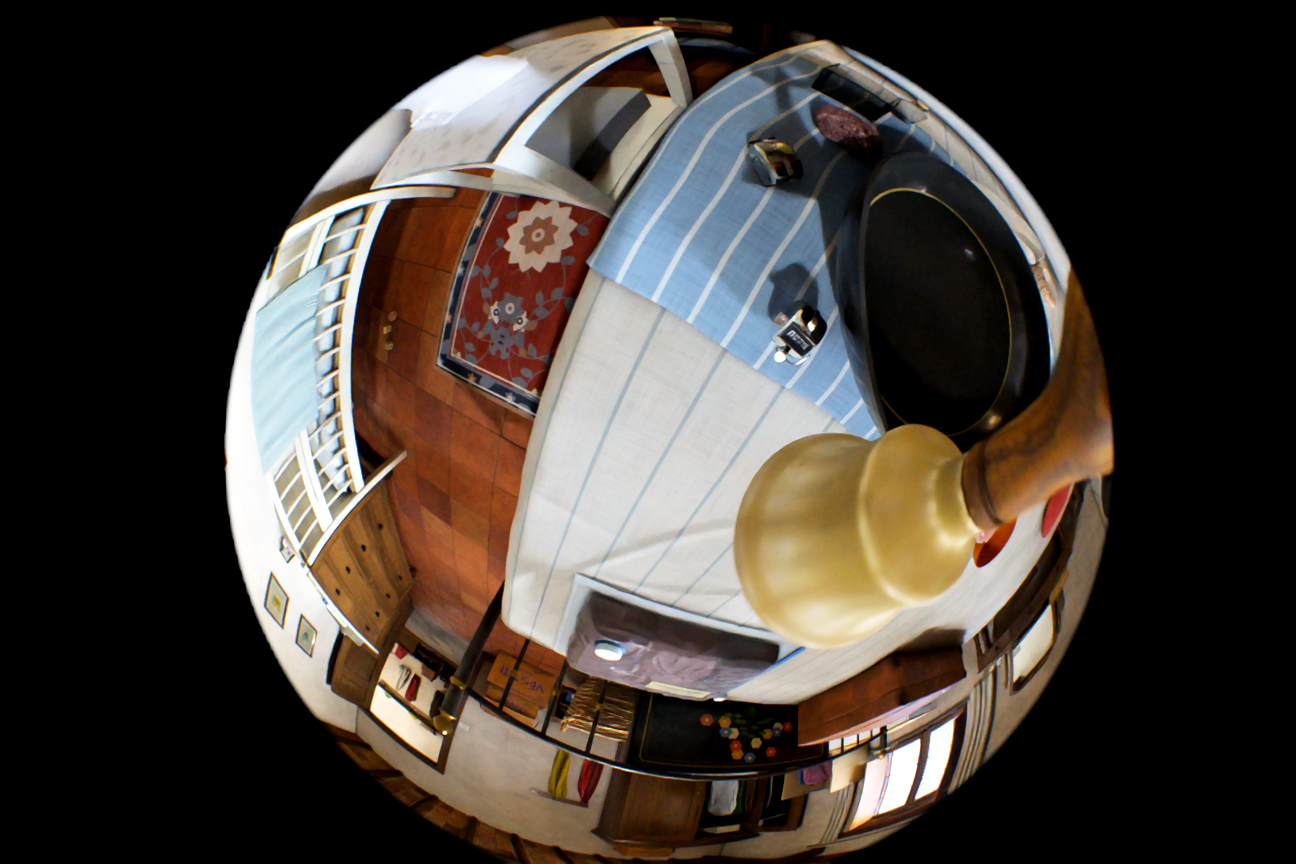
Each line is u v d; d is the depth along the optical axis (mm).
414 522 1470
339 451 661
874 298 205
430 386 984
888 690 445
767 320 243
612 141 369
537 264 740
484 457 1109
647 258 228
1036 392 136
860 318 150
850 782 814
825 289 221
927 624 464
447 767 837
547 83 80
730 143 161
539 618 546
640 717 619
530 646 2023
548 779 1476
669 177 187
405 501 1384
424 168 127
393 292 783
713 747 587
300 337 237
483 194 609
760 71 75
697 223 209
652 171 187
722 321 249
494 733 1715
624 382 292
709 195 194
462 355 902
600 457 337
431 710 2604
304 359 301
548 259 732
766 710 745
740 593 418
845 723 484
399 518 1500
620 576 432
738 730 658
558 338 849
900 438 58
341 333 470
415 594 2182
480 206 629
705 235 214
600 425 317
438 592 1925
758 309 240
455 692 428
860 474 60
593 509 375
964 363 208
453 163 137
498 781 1107
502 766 1357
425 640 3486
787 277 222
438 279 767
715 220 206
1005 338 171
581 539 404
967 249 140
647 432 315
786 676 581
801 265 214
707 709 703
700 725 648
